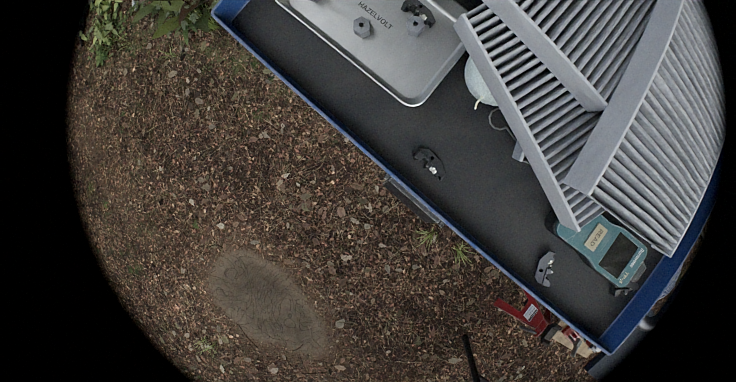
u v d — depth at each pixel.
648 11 0.270
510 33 0.274
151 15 1.157
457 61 0.378
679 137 0.246
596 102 0.253
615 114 0.235
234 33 0.341
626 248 0.340
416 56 0.368
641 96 0.220
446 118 0.376
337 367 1.215
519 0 0.276
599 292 0.367
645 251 0.339
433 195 0.372
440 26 0.369
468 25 0.269
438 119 0.376
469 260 1.133
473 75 0.322
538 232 0.370
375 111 0.376
